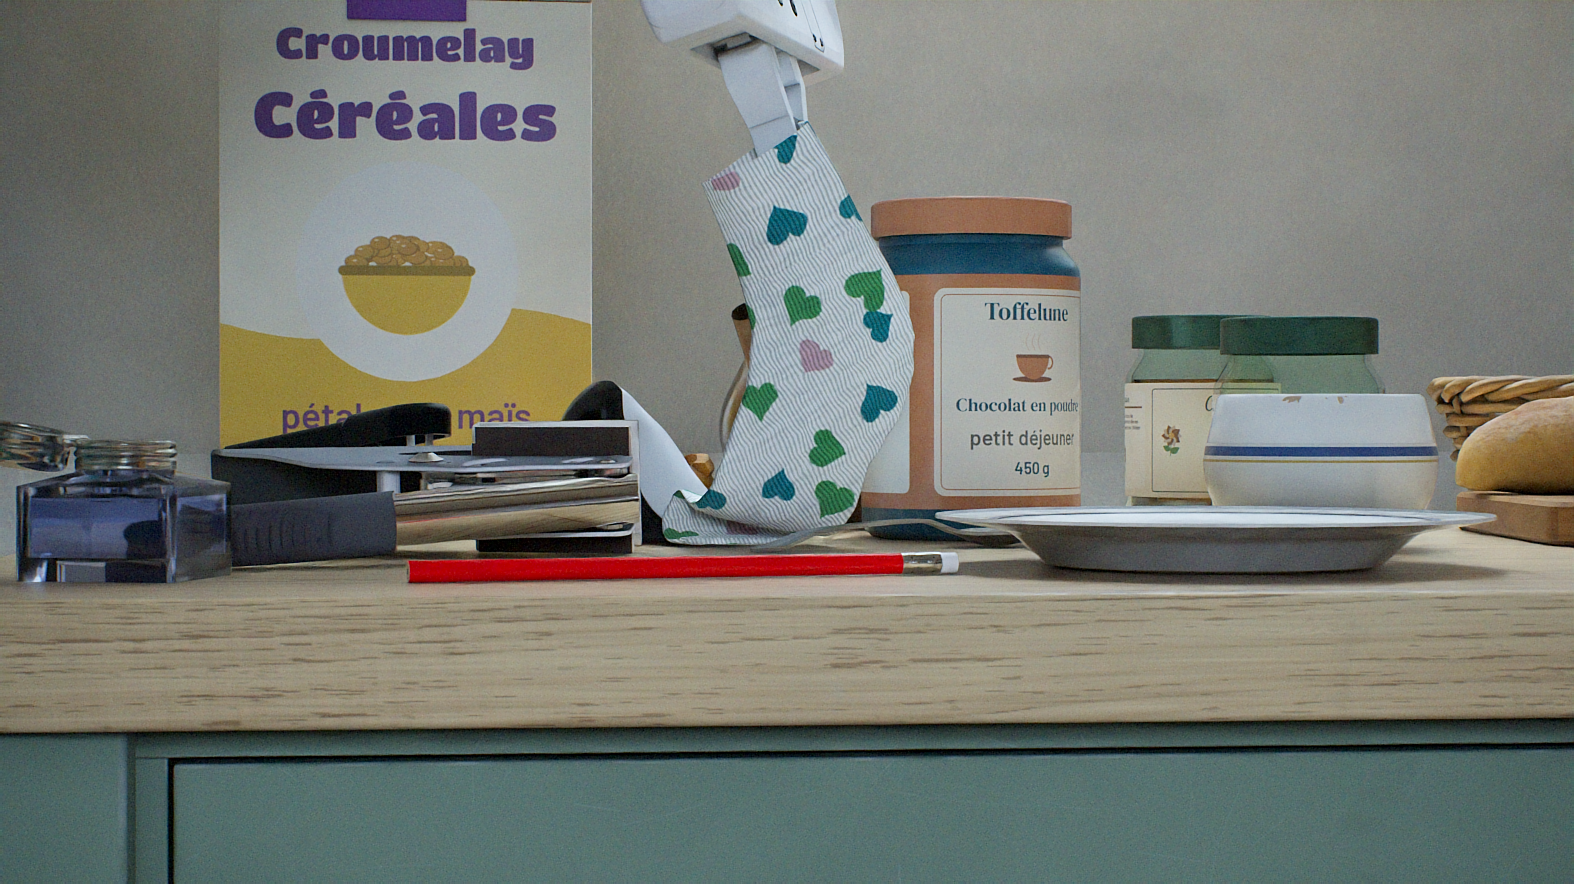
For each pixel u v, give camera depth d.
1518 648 0.954
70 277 2.205
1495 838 0.993
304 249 1.568
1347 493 1.214
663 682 0.929
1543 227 2.269
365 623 0.921
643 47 2.099
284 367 1.566
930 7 2.092
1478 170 2.226
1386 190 2.233
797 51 1.278
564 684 0.927
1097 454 2.400
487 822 0.963
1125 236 2.247
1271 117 2.179
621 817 0.967
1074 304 1.356
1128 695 0.943
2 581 1.011
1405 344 2.342
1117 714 0.943
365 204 1.572
